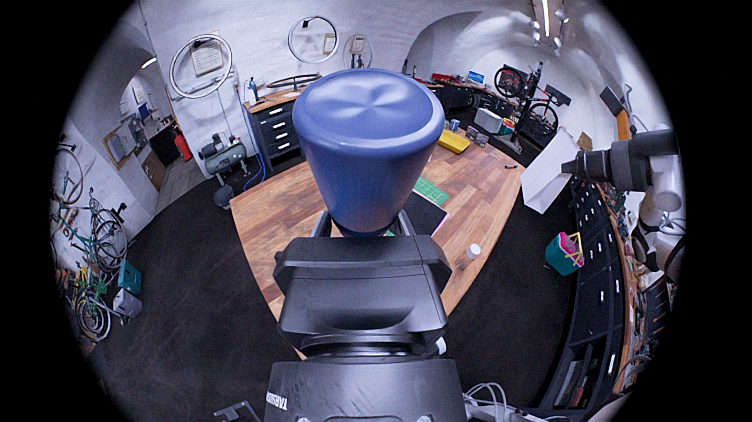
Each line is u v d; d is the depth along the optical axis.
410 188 0.101
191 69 0.851
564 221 1.734
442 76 3.515
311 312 0.073
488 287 1.204
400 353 0.059
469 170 0.755
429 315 0.071
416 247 0.106
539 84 2.805
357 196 0.089
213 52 0.875
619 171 0.078
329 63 2.071
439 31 2.520
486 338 0.940
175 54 0.502
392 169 0.068
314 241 0.111
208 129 1.578
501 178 0.745
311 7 1.060
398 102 0.078
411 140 0.061
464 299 1.154
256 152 2.326
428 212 0.565
